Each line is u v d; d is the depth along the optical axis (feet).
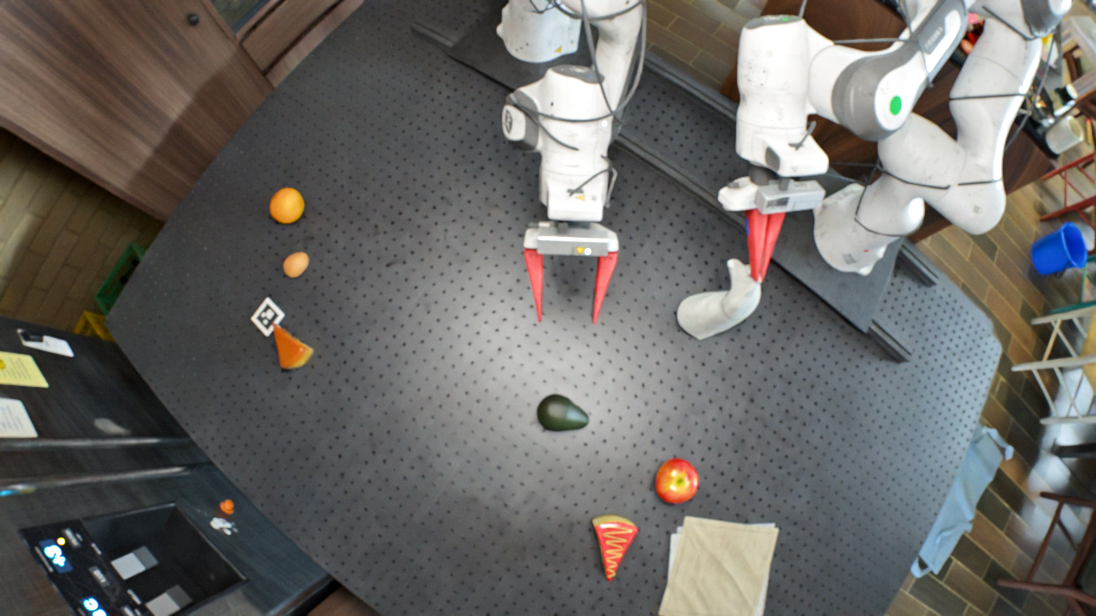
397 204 3.182
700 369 2.971
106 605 1.417
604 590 2.695
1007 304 6.166
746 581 2.683
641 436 2.890
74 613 1.240
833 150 6.158
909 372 2.960
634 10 1.693
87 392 2.596
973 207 1.823
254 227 3.155
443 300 3.052
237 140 3.307
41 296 4.640
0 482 1.251
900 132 1.884
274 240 3.134
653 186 3.229
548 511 2.798
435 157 3.252
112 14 2.432
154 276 3.083
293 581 2.786
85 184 4.573
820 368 2.970
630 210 3.177
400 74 3.403
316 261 3.102
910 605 5.221
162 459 2.796
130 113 3.147
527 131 2.018
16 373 2.016
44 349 2.462
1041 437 5.680
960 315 3.047
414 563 2.723
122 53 2.727
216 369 2.949
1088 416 4.716
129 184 3.564
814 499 2.794
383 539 2.750
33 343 2.383
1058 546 5.246
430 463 2.851
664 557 2.736
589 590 2.696
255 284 3.070
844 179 3.044
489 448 2.873
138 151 3.461
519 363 2.976
